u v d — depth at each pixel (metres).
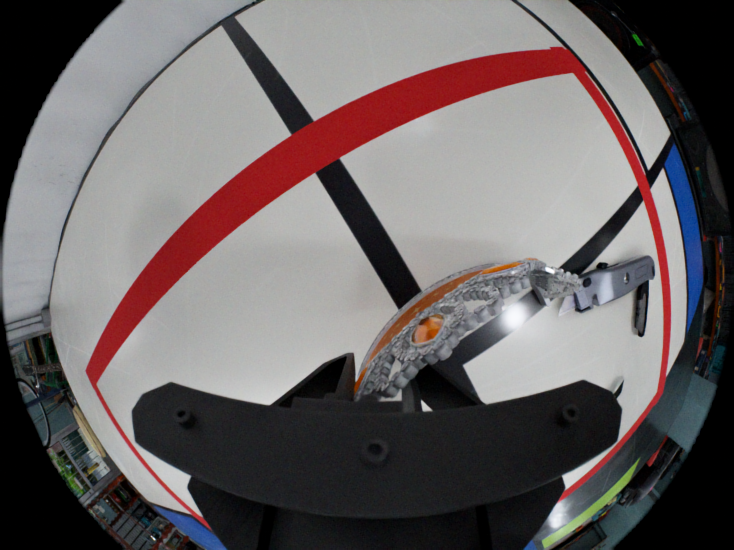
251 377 0.168
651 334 0.148
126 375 0.180
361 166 0.153
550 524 0.178
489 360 0.159
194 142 0.156
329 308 0.161
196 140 0.156
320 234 0.157
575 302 0.145
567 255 0.150
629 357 0.152
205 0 0.092
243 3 0.134
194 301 0.166
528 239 0.151
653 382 0.151
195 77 0.151
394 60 0.145
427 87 0.146
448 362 0.160
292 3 0.139
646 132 0.126
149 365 0.175
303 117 0.152
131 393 0.182
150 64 0.128
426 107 0.147
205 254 0.162
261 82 0.150
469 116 0.146
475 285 0.104
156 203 0.162
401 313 0.150
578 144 0.141
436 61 0.143
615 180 0.141
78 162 0.137
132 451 0.199
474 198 0.151
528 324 0.155
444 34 0.139
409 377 0.074
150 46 0.100
